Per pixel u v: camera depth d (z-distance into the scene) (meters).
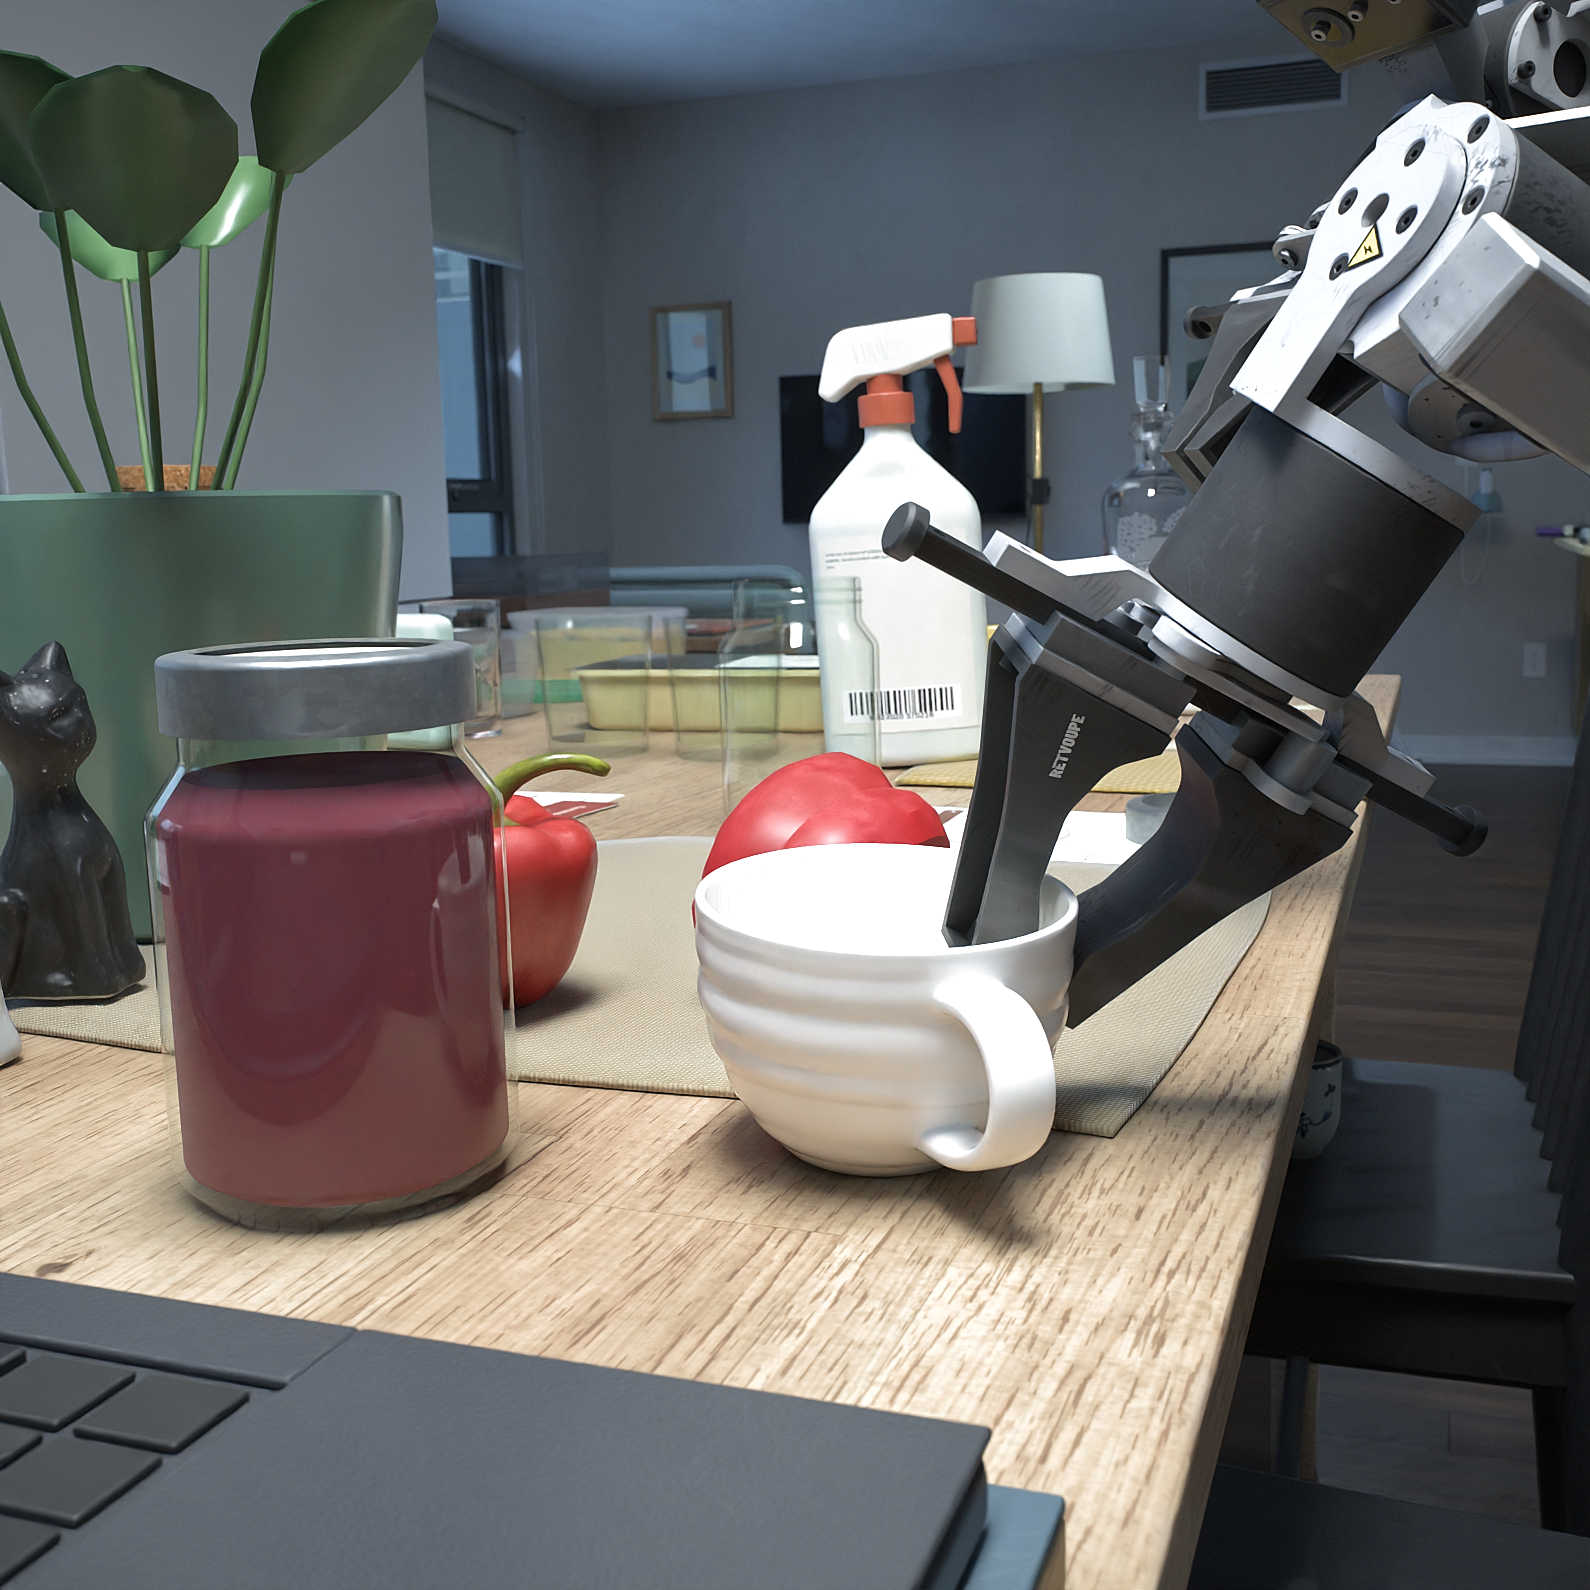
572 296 6.776
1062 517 6.527
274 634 0.650
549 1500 0.229
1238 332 0.641
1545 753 6.071
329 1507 0.229
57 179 0.570
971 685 1.076
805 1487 0.231
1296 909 0.686
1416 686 6.195
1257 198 6.124
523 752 1.217
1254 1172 0.417
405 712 0.386
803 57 6.195
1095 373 3.839
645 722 1.315
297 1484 0.234
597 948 0.642
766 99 6.664
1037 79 6.314
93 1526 0.230
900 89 6.486
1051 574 0.397
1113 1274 0.363
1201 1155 0.428
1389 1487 1.642
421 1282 0.367
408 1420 0.250
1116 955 0.438
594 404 6.978
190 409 2.363
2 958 0.566
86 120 0.546
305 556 0.653
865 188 6.588
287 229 2.569
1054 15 5.749
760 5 5.554
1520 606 6.039
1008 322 3.820
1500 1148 1.240
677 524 7.058
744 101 6.695
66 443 2.136
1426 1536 0.778
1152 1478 0.286
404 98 2.876
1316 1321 1.094
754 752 1.187
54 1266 0.380
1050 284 3.795
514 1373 0.264
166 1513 0.228
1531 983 1.380
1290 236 0.636
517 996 0.548
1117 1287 0.357
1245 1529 0.786
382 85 0.641
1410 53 0.624
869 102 6.533
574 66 6.240
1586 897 1.248
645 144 6.856
